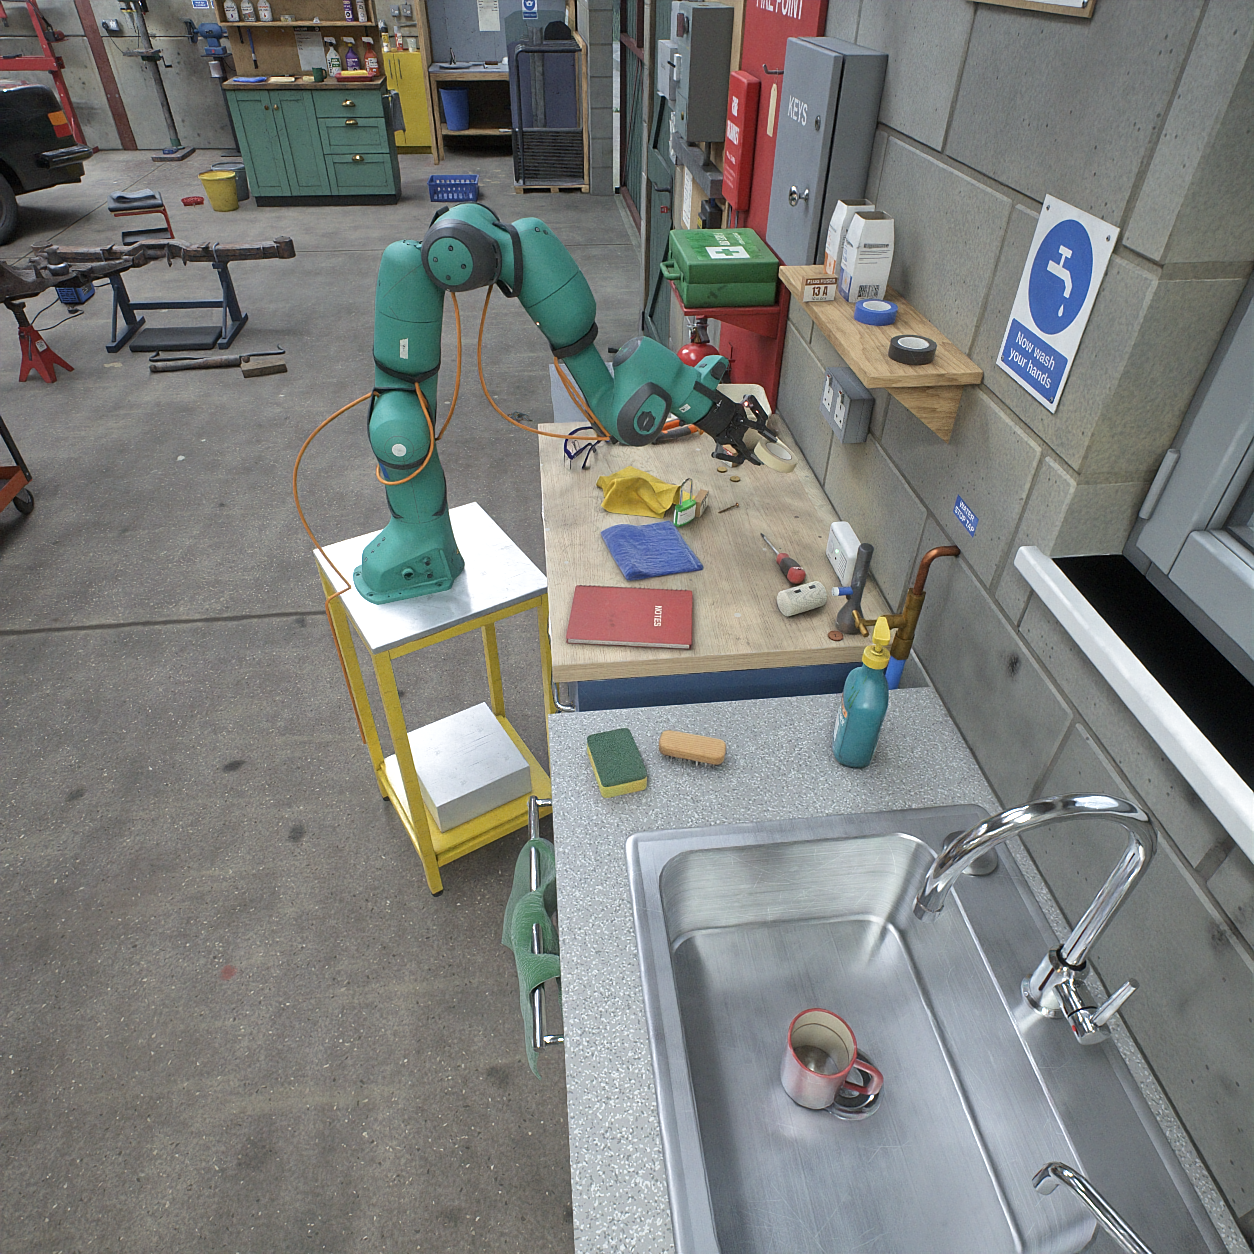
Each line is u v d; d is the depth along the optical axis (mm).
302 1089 1714
